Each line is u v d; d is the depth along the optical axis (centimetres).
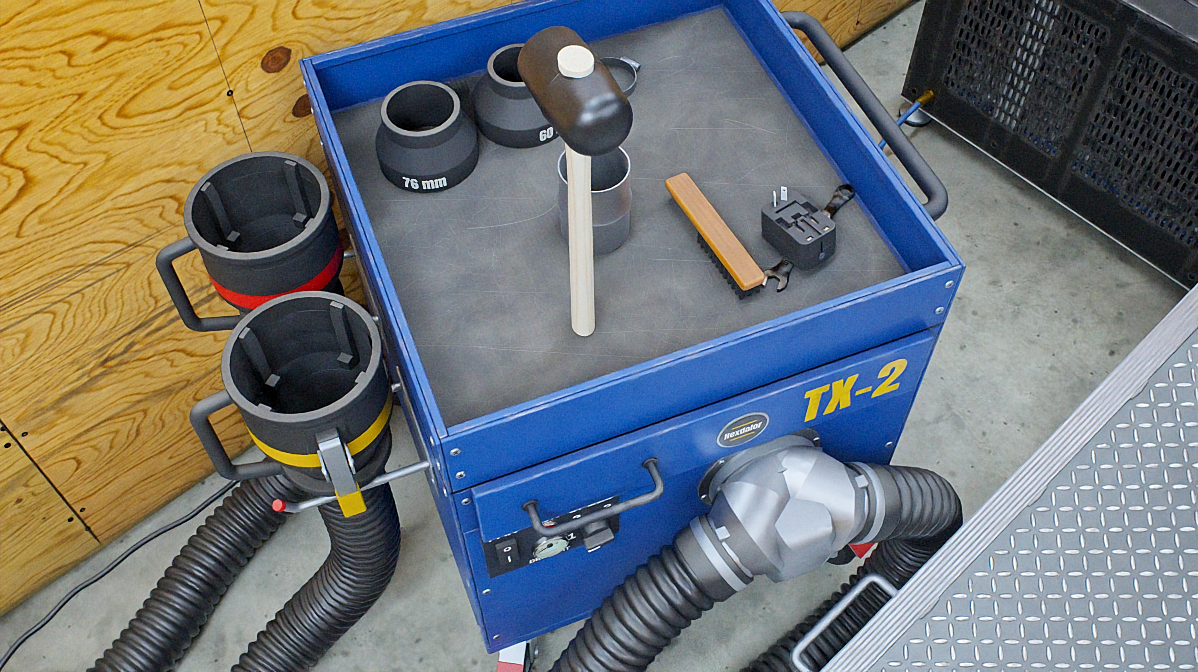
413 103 135.8
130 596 167.6
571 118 92.3
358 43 142.6
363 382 112.1
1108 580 133.5
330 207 126.0
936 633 134.1
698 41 148.4
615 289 125.7
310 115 144.7
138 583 168.7
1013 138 201.4
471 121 135.7
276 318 119.1
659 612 127.0
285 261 123.2
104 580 169.0
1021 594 134.4
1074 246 202.5
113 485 162.9
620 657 128.8
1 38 111.1
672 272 126.9
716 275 126.6
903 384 128.6
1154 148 180.1
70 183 126.8
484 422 106.7
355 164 136.8
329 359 126.4
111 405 152.7
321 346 125.1
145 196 135.0
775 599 166.1
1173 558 133.3
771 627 163.7
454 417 116.7
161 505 175.0
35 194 124.6
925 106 213.6
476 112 137.5
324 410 110.3
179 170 136.0
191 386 161.1
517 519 119.3
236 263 121.6
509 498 115.1
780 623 164.0
